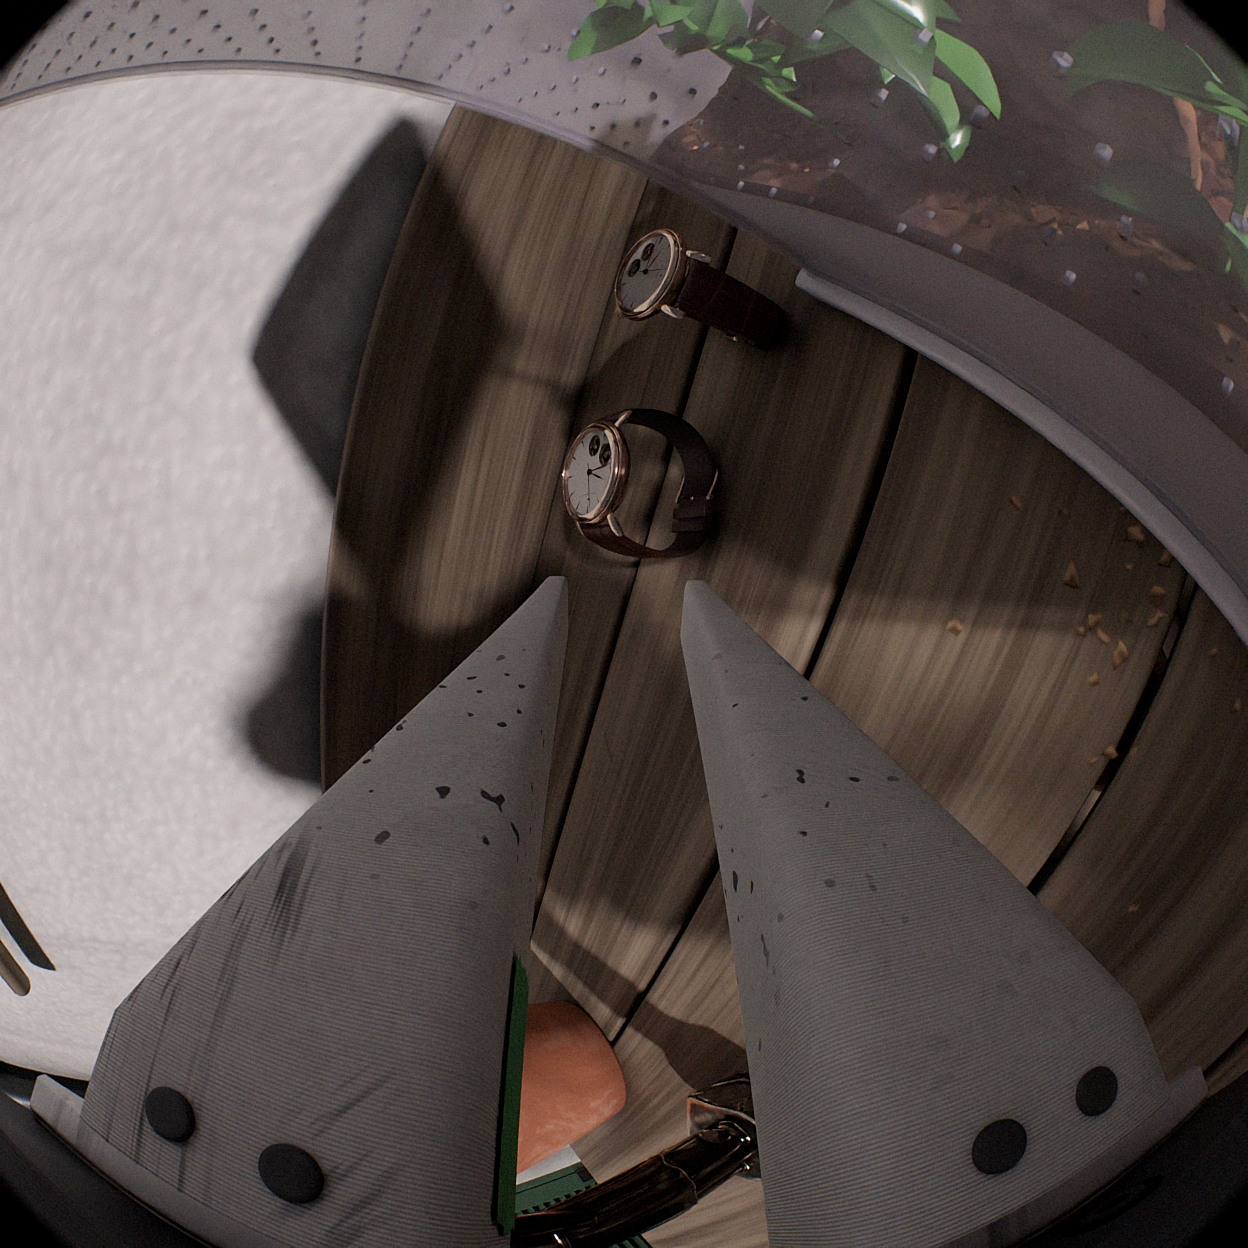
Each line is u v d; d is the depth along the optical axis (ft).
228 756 1.009
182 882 1.025
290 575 0.955
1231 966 0.175
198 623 0.872
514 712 0.209
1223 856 0.223
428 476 0.947
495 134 0.684
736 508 0.723
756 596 0.696
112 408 0.606
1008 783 0.424
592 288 0.938
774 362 0.662
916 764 0.509
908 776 0.178
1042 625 0.406
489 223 0.777
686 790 0.790
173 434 0.707
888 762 0.186
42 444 0.528
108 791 0.834
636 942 0.875
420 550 1.000
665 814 0.826
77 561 0.661
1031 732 0.410
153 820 0.930
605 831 0.953
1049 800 0.387
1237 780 0.226
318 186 0.640
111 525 0.689
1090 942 0.320
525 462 1.039
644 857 0.864
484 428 0.963
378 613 1.004
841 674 0.591
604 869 0.954
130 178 0.398
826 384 0.600
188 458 0.743
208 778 0.994
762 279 0.668
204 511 0.802
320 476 0.912
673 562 0.823
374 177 0.686
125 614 0.765
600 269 0.925
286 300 0.724
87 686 0.746
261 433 0.811
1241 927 0.181
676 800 0.807
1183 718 0.283
